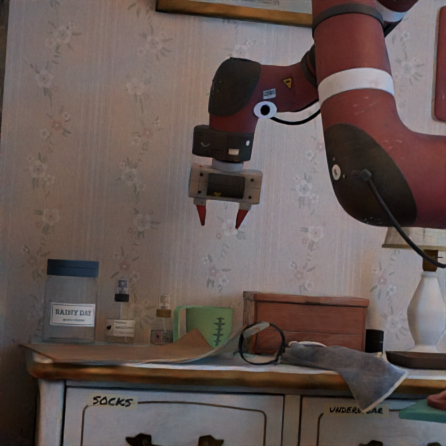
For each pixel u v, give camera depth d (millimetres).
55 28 2265
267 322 1922
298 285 2368
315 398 1903
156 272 2302
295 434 1902
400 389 1886
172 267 2309
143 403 1843
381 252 2410
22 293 2241
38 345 2012
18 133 2245
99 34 2285
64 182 2264
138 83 2301
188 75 2324
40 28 2259
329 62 1645
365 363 1913
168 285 2307
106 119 2285
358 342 2154
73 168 2268
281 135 2366
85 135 2275
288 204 2366
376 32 1658
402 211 1594
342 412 1905
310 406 1902
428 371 1995
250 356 2072
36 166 2252
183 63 2322
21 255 2242
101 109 2283
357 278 2397
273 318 2137
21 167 2245
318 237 2380
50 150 2259
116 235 2285
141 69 2303
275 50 2366
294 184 2370
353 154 1588
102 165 2281
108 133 2285
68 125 2267
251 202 2098
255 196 2096
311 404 1902
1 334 2231
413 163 1586
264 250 2353
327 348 1965
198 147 2069
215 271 2329
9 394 2232
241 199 2096
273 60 2365
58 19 2267
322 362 1956
